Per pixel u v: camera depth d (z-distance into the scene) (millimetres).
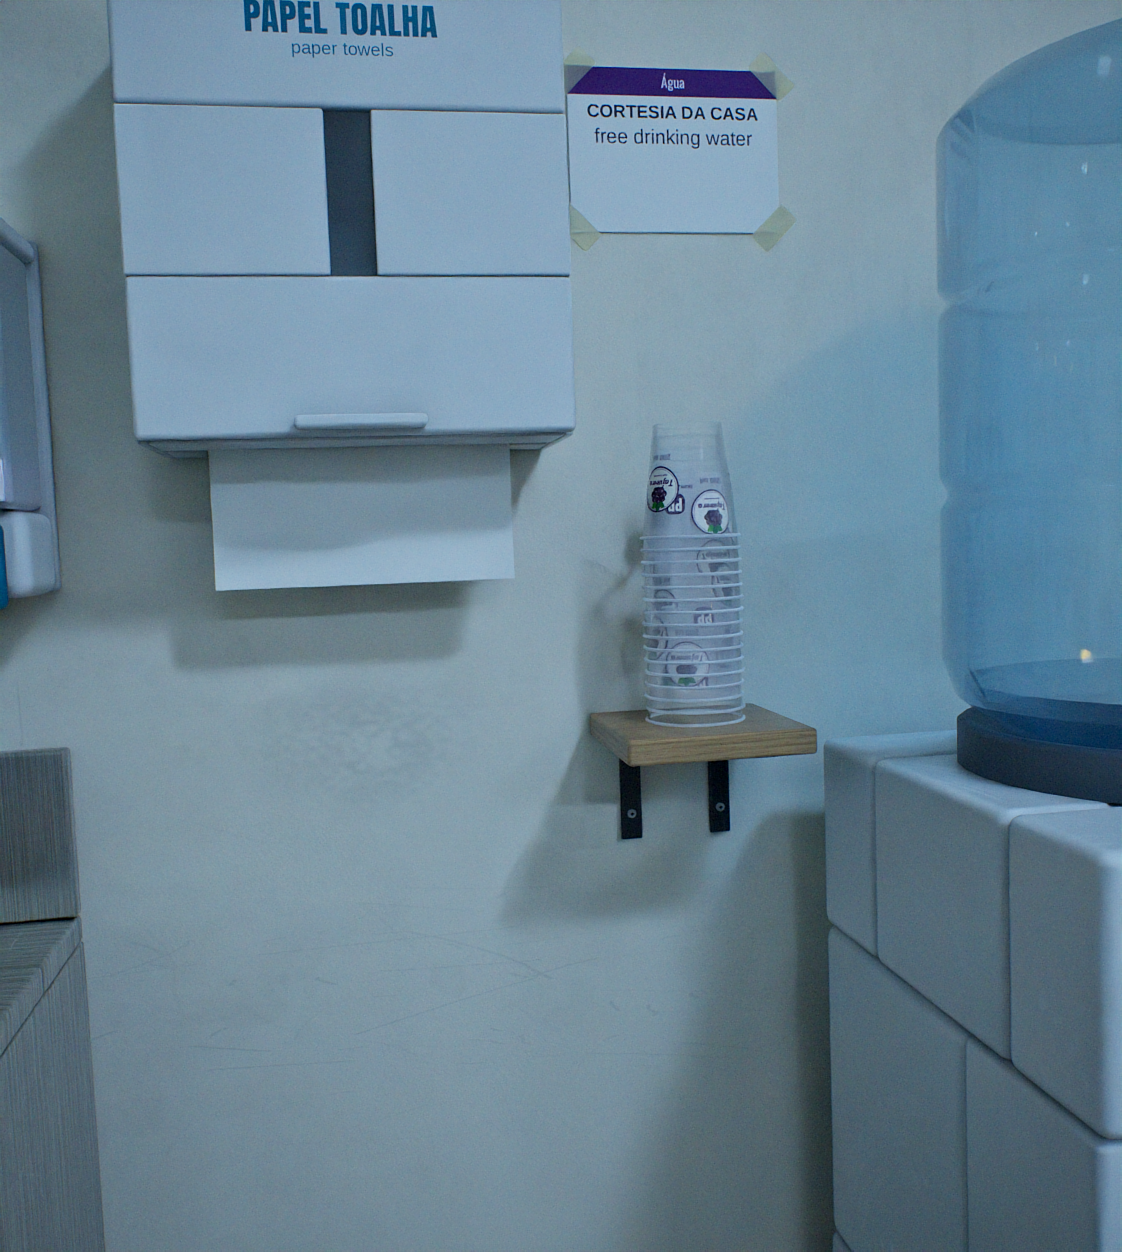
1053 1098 586
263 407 706
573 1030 898
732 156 871
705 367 881
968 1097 661
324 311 709
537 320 731
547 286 730
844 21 881
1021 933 598
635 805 888
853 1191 831
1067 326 928
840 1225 859
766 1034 925
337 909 861
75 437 809
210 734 838
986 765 692
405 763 863
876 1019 778
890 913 749
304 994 861
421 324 719
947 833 670
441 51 710
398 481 790
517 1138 896
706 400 883
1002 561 932
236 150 694
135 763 830
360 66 703
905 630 922
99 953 835
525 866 883
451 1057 883
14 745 816
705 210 870
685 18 861
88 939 833
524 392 732
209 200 693
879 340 902
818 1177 941
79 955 807
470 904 878
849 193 891
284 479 777
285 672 844
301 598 842
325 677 849
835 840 832
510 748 875
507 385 730
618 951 900
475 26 712
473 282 722
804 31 876
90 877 830
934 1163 706
